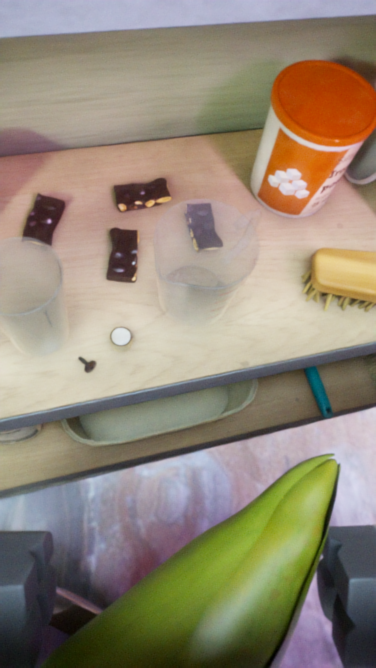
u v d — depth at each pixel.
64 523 0.161
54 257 0.549
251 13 0.152
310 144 0.494
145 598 0.083
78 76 0.542
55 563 0.156
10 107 0.557
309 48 0.584
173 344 0.523
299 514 0.087
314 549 0.086
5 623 0.080
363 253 0.540
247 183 0.621
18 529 0.159
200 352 0.522
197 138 0.643
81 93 0.563
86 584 0.154
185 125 0.646
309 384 0.933
